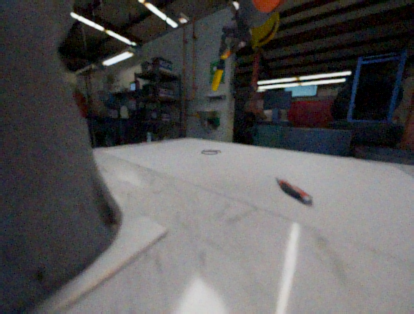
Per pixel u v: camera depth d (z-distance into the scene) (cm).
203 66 222.9
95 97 456.6
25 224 15.9
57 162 18.5
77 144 21.2
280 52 670.7
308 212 34.0
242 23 47.2
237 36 51.8
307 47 617.3
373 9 440.2
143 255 22.5
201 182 48.4
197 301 17.0
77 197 20.2
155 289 18.1
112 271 19.5
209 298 17.3
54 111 17.9
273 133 245.1
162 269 20.5
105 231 22.8
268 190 44.1
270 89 1037.2
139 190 42.2
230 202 37.4
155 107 300.0
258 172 58.9
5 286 14.5
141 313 15.9
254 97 662.4
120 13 524.4
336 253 23.7
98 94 441.6
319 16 505.7
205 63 220.2
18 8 13.6
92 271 19.0
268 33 177.1
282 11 506.9
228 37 52.1
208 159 75.6
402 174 61.1
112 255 21.3
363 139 156.4
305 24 533.2
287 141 142.4
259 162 72.7
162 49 266.3
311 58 691.4
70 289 17.0
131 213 30.6
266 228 28.8
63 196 18.7
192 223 29.6
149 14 530.4
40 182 17.0
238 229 28.3
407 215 33.9
